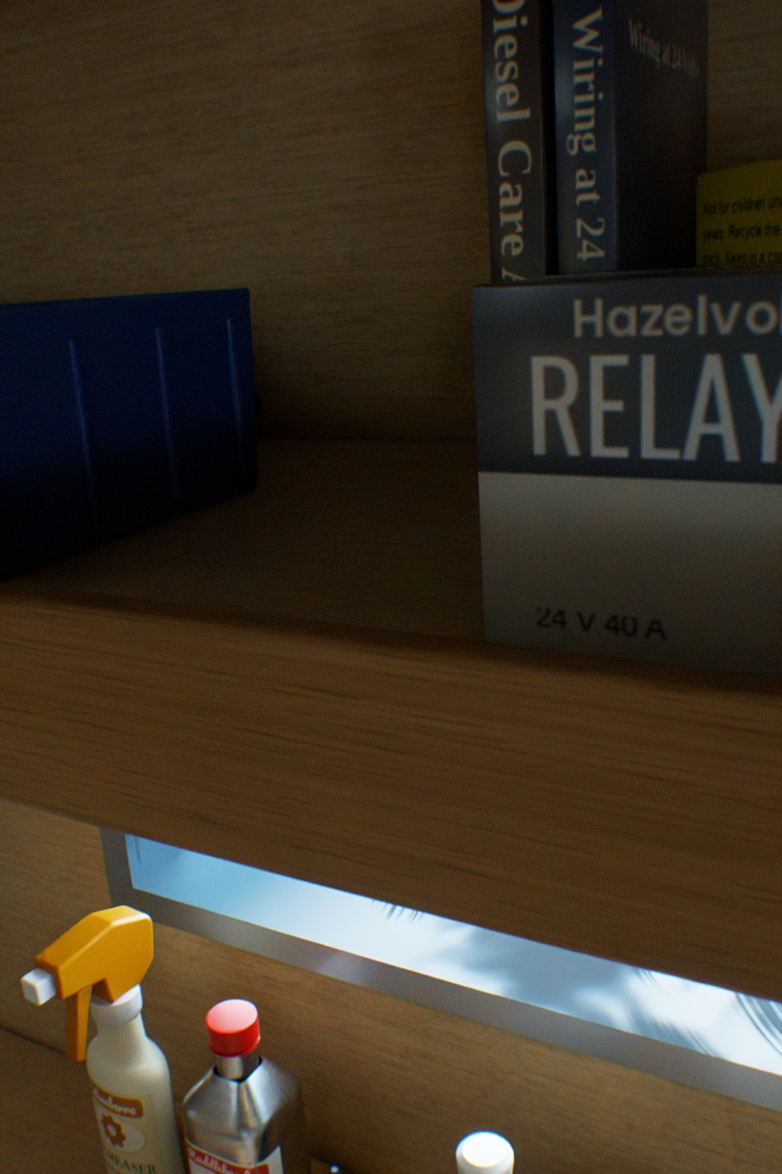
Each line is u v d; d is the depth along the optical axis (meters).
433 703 0.175
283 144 0.584
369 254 0.578
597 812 0.166
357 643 0.182
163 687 0.205
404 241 0.566
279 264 0.607
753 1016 0.640
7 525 0.365
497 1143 0.590
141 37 0.608
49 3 0.632
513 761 0.171
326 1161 0.814
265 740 0.196
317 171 0.578
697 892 0.162
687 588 0.247
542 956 0.710
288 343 0.619
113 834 0.816
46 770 0.230
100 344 0.393
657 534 0.247
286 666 0.188
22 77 0.658
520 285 0.246
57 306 0.373
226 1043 0.680
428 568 0.349
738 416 0.230
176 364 0.431
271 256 0.608
